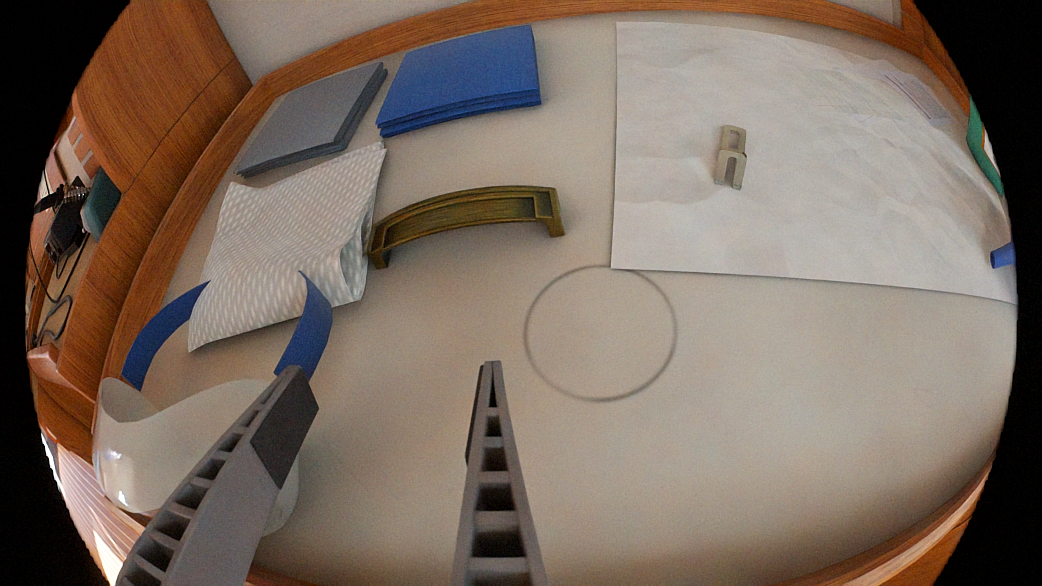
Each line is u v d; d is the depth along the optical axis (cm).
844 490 12.4
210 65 33.1
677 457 15.0
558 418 16.8
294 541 15.6
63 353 16.5
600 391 17.0
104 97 18.2
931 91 23.8
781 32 30.7
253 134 38.4
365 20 37.2
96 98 16.9
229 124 35.2
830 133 22.0
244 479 7.3
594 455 15.7
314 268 20.2
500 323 19.6
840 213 18.7
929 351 13.7
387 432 17.8
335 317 21.8
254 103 38.9
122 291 24.5
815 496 12.7
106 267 22.5
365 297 22.0
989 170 15.3
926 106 22.3
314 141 29.4
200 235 30.3
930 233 16.6
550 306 19.5
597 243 20.9
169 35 24.9
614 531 14.0
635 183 22.3
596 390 17.1
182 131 30.9
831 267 17.3
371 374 19.5
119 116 21.4
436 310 20.7
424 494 16.1
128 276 25.3
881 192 18.8
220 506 6.3
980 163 16.7
